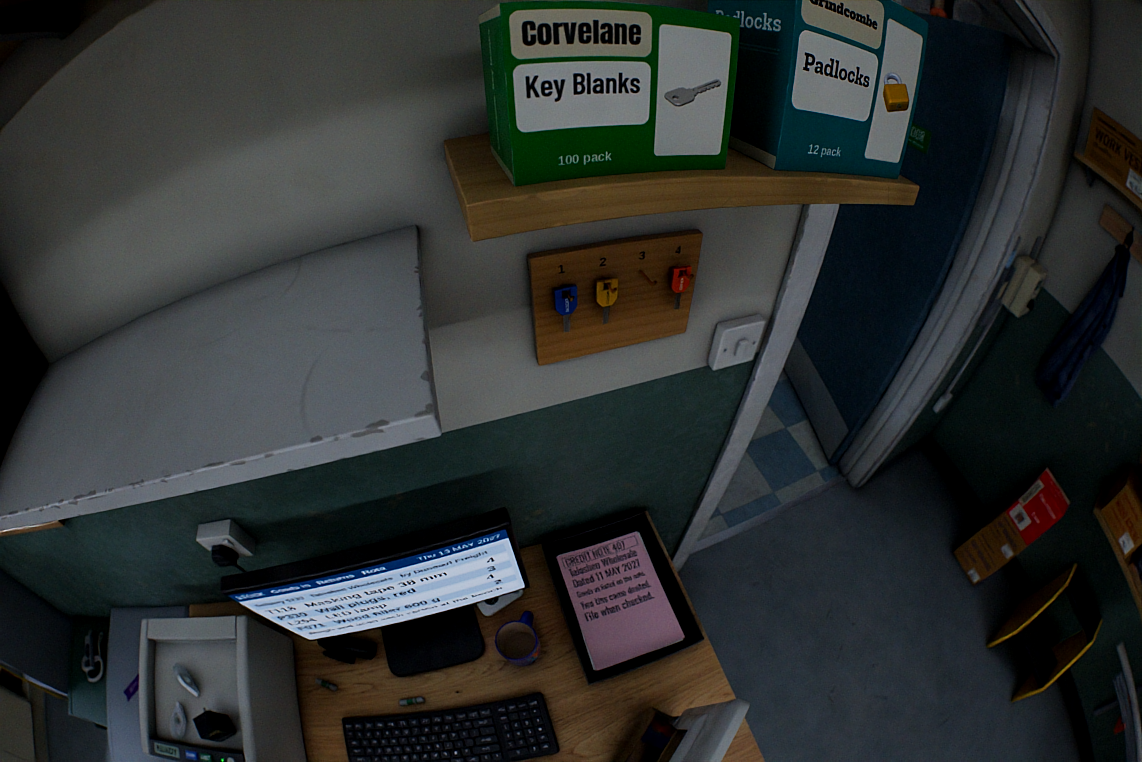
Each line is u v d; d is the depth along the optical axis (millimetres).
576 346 561
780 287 626
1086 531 777
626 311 545
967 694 916
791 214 529
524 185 241
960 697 921
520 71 192
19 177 149
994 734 702
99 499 175
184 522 576
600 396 671
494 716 673
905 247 1241
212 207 306
